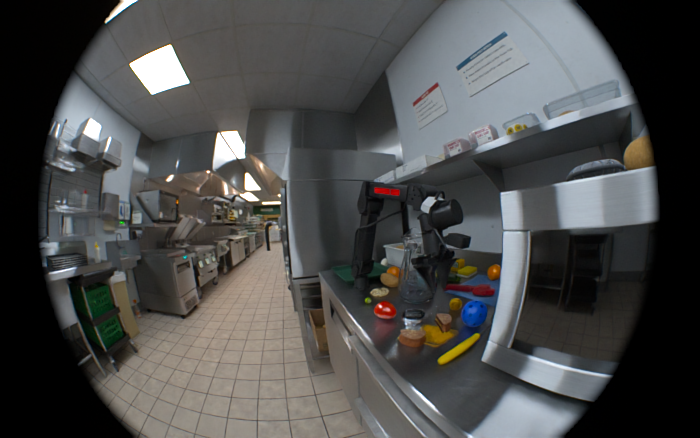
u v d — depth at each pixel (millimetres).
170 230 2054
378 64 1361
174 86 941
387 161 1325
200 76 1018
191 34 508
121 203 1006
